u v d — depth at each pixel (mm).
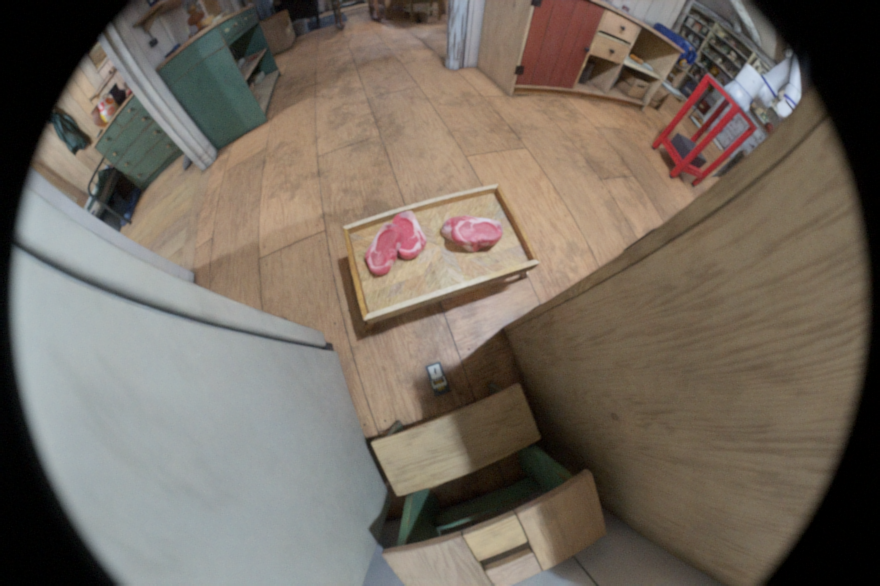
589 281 316
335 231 871
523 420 510
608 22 541
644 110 1300
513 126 1052
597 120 1138
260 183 947
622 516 283
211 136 922
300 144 1011
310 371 502
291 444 322
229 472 171
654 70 890
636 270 223
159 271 159
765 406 65
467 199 700
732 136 1181
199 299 227
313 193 920
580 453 451
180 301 190
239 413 239
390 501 587
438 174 945
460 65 1204
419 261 646
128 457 55
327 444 436
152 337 135
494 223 609
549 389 559
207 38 335
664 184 1026
